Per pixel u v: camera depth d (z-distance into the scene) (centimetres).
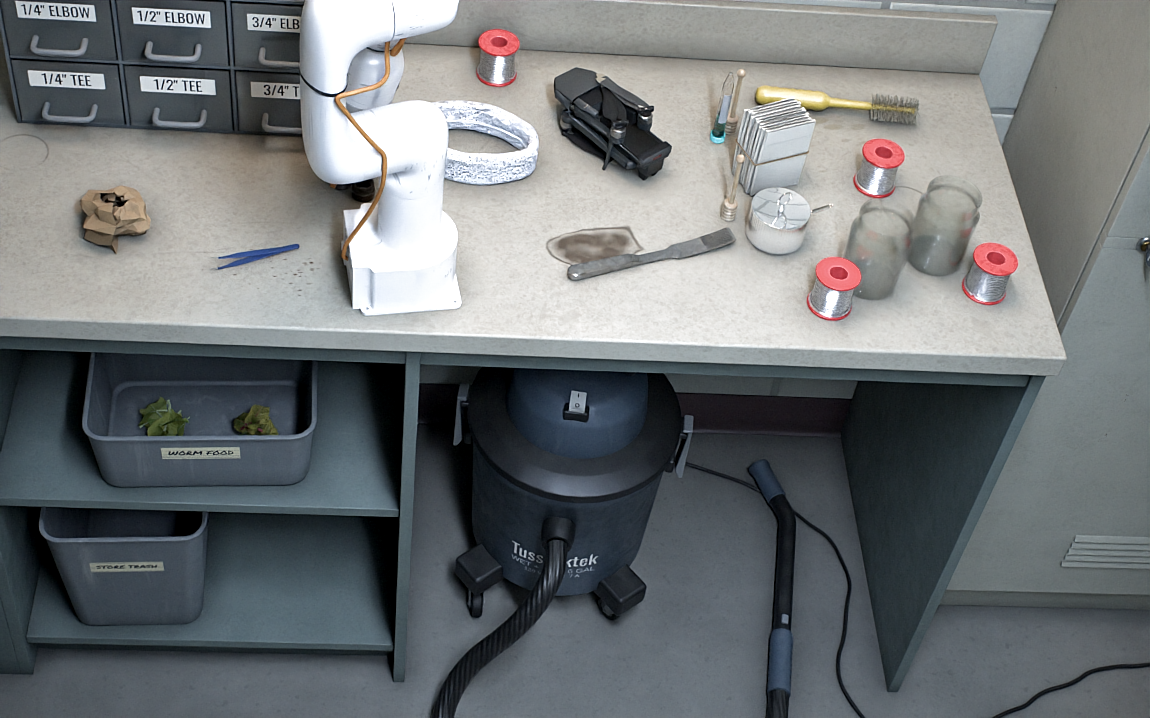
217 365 258.0
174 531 285.9
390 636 276.7
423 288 213.8
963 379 229.4
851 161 243.6
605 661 288.9
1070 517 279.1
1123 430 262.3
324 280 218.4
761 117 230.0
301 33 184.6
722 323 219.9
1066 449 265.4
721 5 248.9
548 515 268.1
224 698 277.5
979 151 247.8
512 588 297.0
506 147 238.7
